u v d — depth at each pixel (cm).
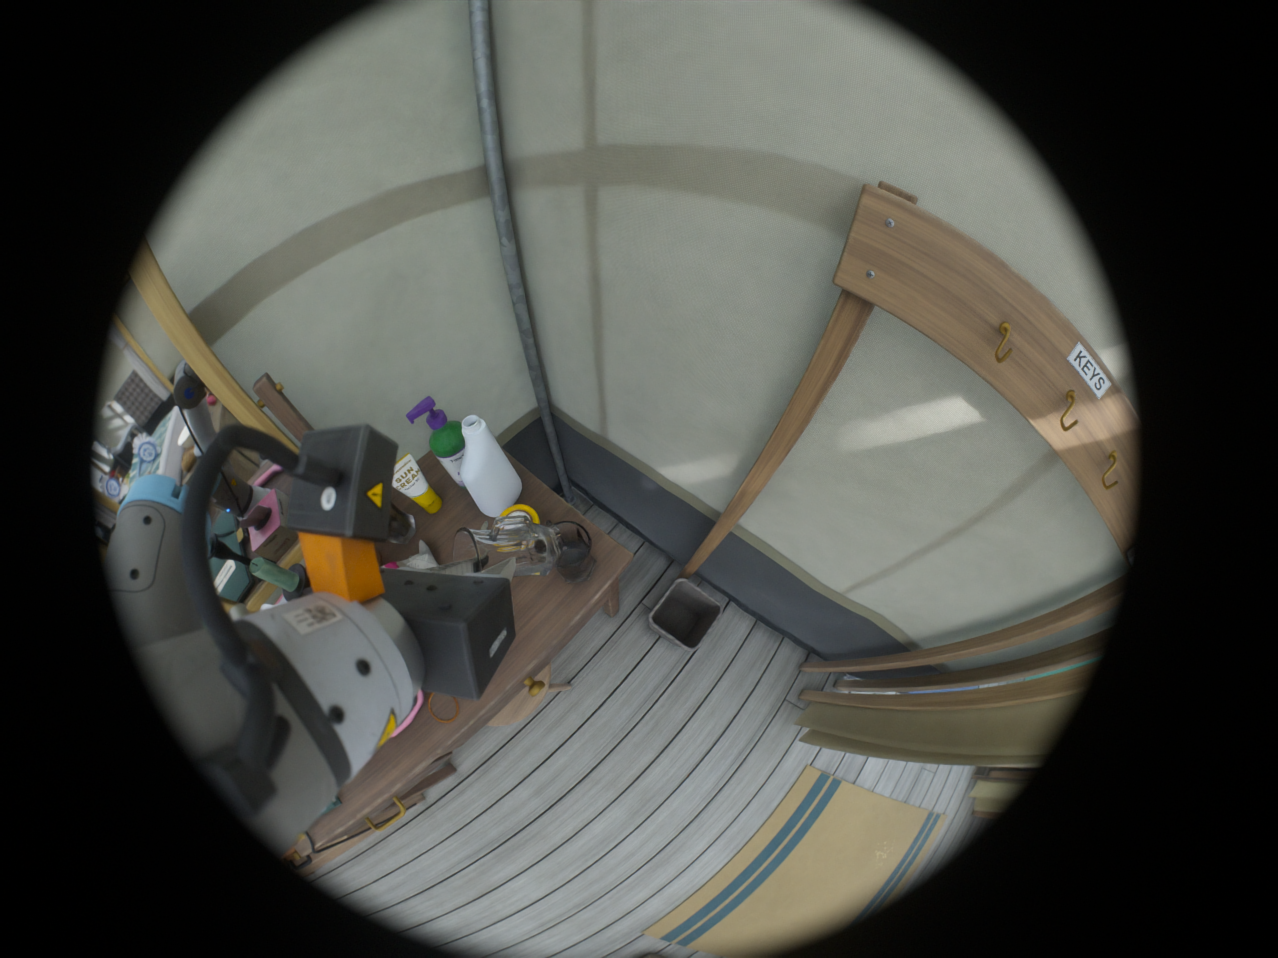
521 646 37.6
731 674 90.6
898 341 22.9
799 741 70.1
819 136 13.6
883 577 43.1
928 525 30.6
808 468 43.6
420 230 36.4
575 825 54.9
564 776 68.0
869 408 30.6
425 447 64.3
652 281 41.0
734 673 90.7
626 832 53.3
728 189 24.2
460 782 67.4
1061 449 7.8
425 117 21.7
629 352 55.1
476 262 49.6
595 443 89.4
